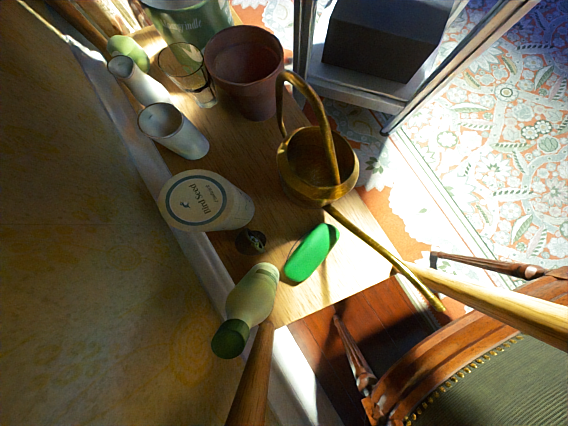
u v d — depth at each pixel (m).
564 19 0.642
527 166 0.586
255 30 0.270
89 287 0.169
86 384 0.133
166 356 0.197
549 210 0.572
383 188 0.579
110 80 0.410
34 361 0.119
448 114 0.605
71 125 0.258
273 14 0.643
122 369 0.157
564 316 0.130
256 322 0.185
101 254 0.195
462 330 0.269
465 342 0.252
